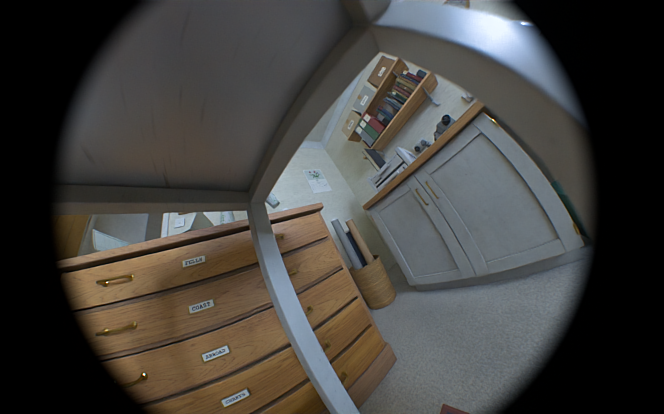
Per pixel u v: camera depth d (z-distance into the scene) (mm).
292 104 140
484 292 318
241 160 176
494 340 150
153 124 70
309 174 1680
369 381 237
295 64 99
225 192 205
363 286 791
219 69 72
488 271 316
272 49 78
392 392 191
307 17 62
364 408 171
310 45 86
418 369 225
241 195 227
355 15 62
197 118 96
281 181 1427
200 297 225
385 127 1057
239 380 152
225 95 94
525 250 207
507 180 252
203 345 166
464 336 231
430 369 204
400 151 717
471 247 380
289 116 141
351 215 1590
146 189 106
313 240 465
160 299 170
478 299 314
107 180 63
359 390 213
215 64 67
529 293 159
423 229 575
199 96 81
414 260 634
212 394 107
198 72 64
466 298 366
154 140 81
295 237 443
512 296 205
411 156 764
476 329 221
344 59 89
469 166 359
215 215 919
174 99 68
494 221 304
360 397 199
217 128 118
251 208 227
